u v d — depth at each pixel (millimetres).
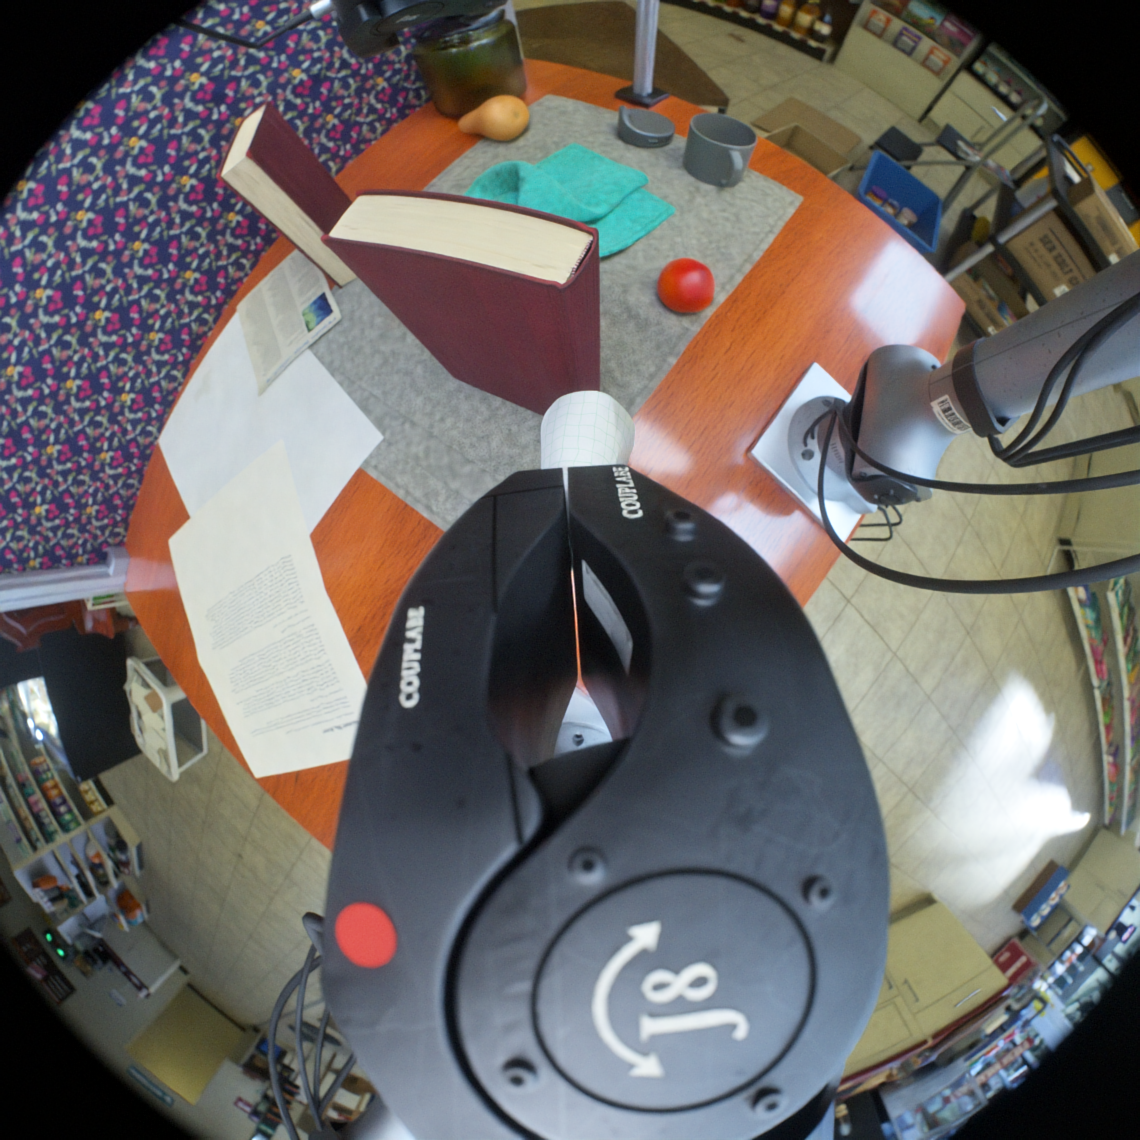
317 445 370
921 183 661
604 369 343
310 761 410
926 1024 457
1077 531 841
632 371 341
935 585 89
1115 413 797
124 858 1445
